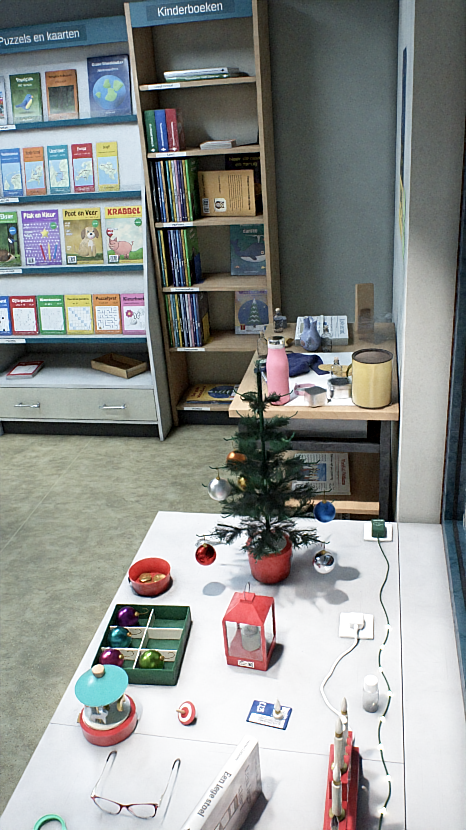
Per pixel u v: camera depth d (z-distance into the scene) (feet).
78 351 13.719
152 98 11.066
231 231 12.039
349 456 8.994
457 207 5.667
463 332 5.926
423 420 6.541
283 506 5.907
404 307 6.483
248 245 12.028
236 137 11.421
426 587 6.144
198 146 11.487
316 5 10.412
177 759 4.647
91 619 8.244
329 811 3.737
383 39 10.445
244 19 10.636
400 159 8.376
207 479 11.041
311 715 4.981
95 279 11.827
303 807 4.338
